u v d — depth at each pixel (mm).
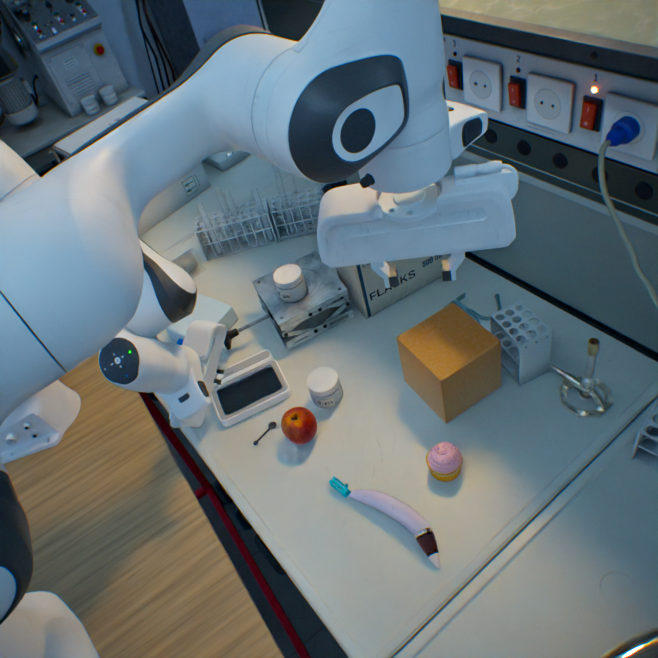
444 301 1332
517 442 1060
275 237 1603
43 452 1275
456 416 1118
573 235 1106
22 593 370
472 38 1029
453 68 1078
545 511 963
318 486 1087
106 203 390
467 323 1099
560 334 1200
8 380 349
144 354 913
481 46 1015
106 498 1159
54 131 3234
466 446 1076
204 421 1250
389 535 996
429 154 519
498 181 570
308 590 960
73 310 356
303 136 428
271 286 1367
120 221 394
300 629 1791
